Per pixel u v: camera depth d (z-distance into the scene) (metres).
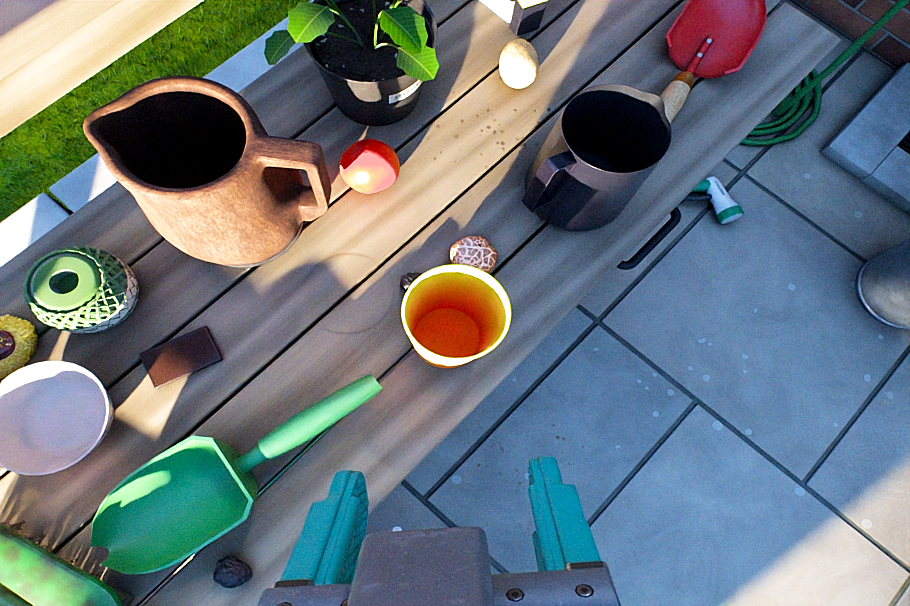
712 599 1.267
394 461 0.529
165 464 0.489
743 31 0.659
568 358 1.394
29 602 0.452
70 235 0.570
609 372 1.390
